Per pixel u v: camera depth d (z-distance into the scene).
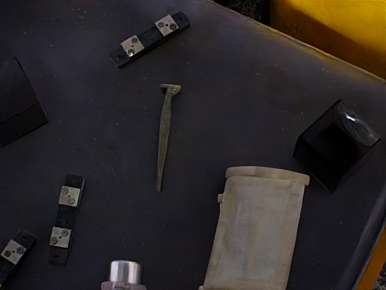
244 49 1.377
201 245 1.289
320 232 1.294
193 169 1.322
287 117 1.345
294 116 1.346
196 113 1.347
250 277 1.114
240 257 1.133
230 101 1.352
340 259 1.284
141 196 1.310
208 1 1.419
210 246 1.288
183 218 1.301
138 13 1.394
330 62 1.373
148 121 1.344
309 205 1.305
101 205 1.306
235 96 1.354
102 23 1.389
